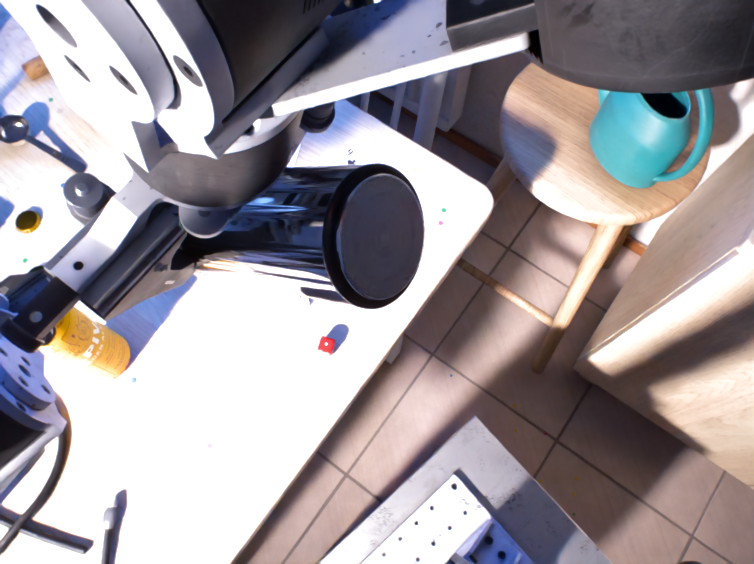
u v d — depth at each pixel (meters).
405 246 0.223
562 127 0.855
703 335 0.804
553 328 1.172
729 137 1.034
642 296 0.985
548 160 0.834
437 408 1.333
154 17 0.081
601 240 0.899
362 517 1.254
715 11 0.078
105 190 0.195
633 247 1.446
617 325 1.029
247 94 0.106
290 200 0.213
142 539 0.562
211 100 0.092
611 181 0.821
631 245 1.444
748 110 0.969
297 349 0.627
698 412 0.999
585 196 0.812
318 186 0.207
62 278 0.178
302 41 0.121
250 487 0.578
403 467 1.288
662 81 0.090
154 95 0.093
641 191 0.814
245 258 0.234
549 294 1.426
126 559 0.556
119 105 0.107
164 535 0.563
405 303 0.643
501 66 1.250
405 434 1.313
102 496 0.576
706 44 0.082
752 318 0.709
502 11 0.100
